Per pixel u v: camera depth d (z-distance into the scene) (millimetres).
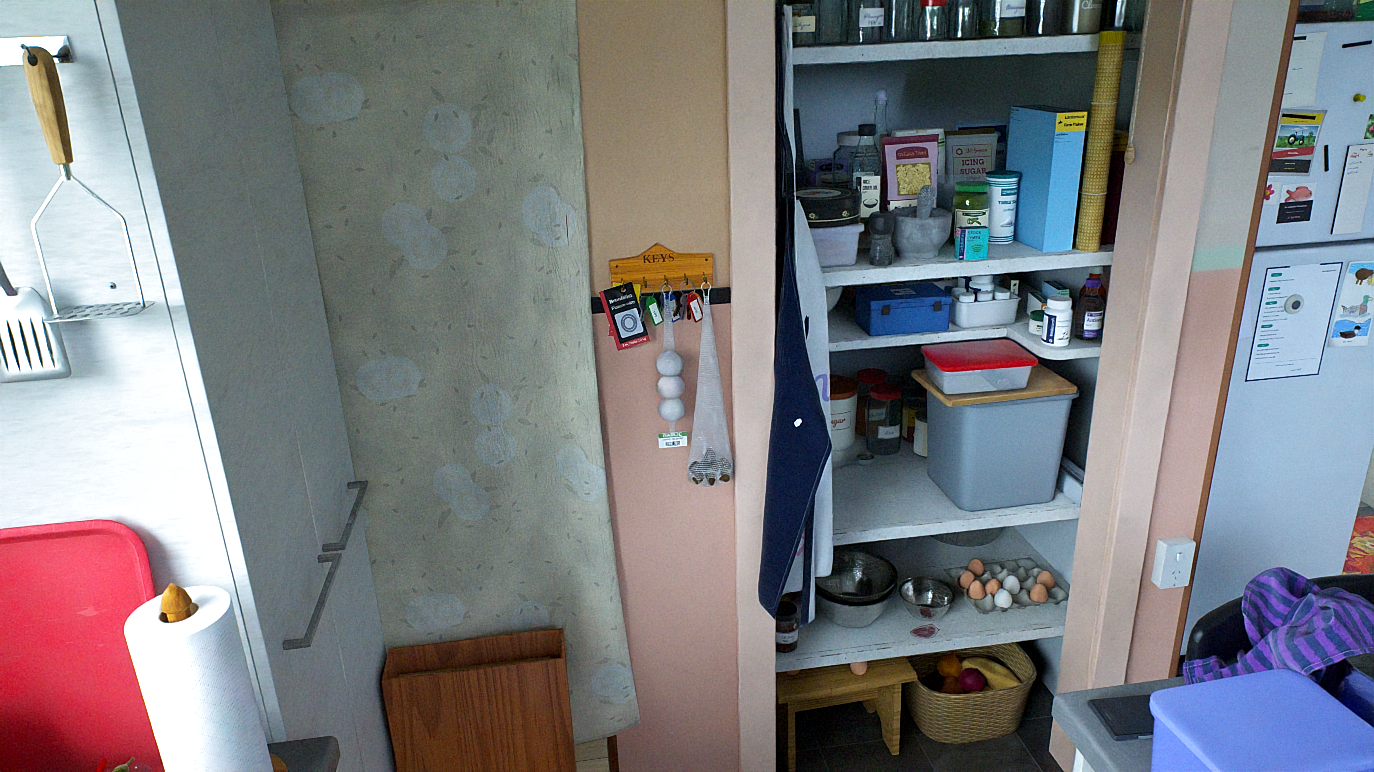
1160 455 1990
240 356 1179
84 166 954
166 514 1096
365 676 1694
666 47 1576
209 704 1031
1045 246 1978
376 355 1695
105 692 1125
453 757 1844
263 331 1280
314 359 1534
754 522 1901
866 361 2718
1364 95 2130
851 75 2427
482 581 1866
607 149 1620
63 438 1047
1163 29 1736
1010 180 2012
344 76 1534
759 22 1566
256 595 1161
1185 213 1801
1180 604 2165
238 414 1153
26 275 982
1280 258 2263
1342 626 1117
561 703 1837
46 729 1124
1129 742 1195
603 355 1750
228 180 1192
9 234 966
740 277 1716
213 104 1161
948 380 2136
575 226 1652
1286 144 2160
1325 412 2441
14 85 920
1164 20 1731
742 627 1986
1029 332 2174
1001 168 2474
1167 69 1735
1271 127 1786
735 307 1735
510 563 1875
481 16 1517
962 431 2115
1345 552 2618
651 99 1602
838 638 2290
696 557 1932
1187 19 1678
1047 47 1862
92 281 994
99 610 1105
